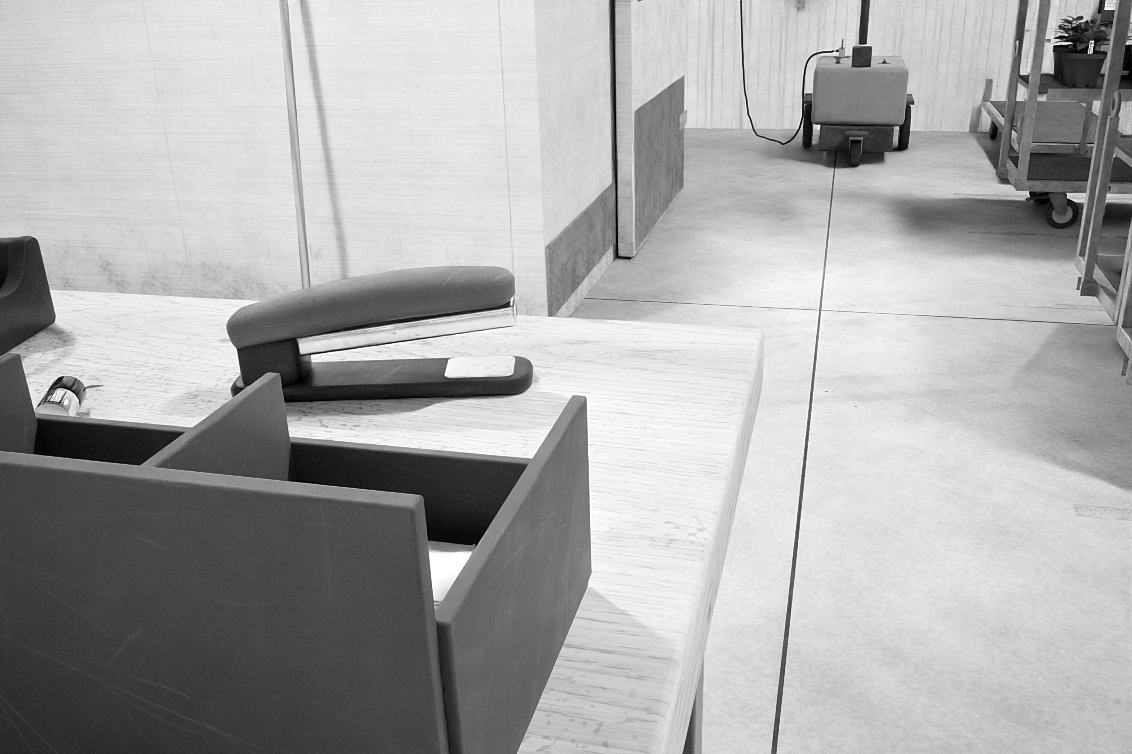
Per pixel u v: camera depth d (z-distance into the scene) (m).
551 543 0.283
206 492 0.202
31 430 0.371
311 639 0.210
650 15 3.851
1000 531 2.012
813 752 1.476
